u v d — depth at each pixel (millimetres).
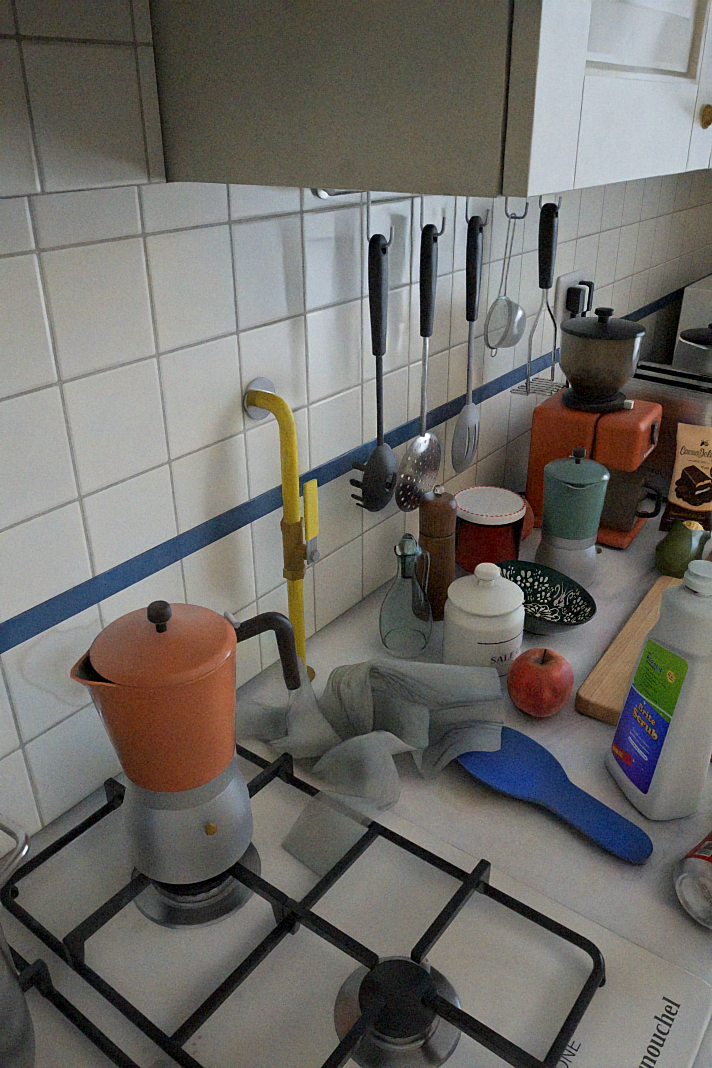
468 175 516
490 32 474
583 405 1181
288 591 905
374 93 533
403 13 501
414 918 661
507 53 475
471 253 976
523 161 493
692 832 747
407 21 501
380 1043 562
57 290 620
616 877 704
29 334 611
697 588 672
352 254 892
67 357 643
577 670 967
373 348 872
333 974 618
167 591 805
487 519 1090
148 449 736
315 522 855
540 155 499
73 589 705
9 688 684
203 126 630
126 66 613
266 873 702
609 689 900
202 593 847
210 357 766
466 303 1009
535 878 704
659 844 735
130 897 633
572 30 489
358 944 591
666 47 628
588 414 1176
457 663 920
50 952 635
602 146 568
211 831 614
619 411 1185
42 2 549
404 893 683
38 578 678
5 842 724
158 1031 559
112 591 742
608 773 816
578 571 1115
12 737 700
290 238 808
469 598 895
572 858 723
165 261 693
